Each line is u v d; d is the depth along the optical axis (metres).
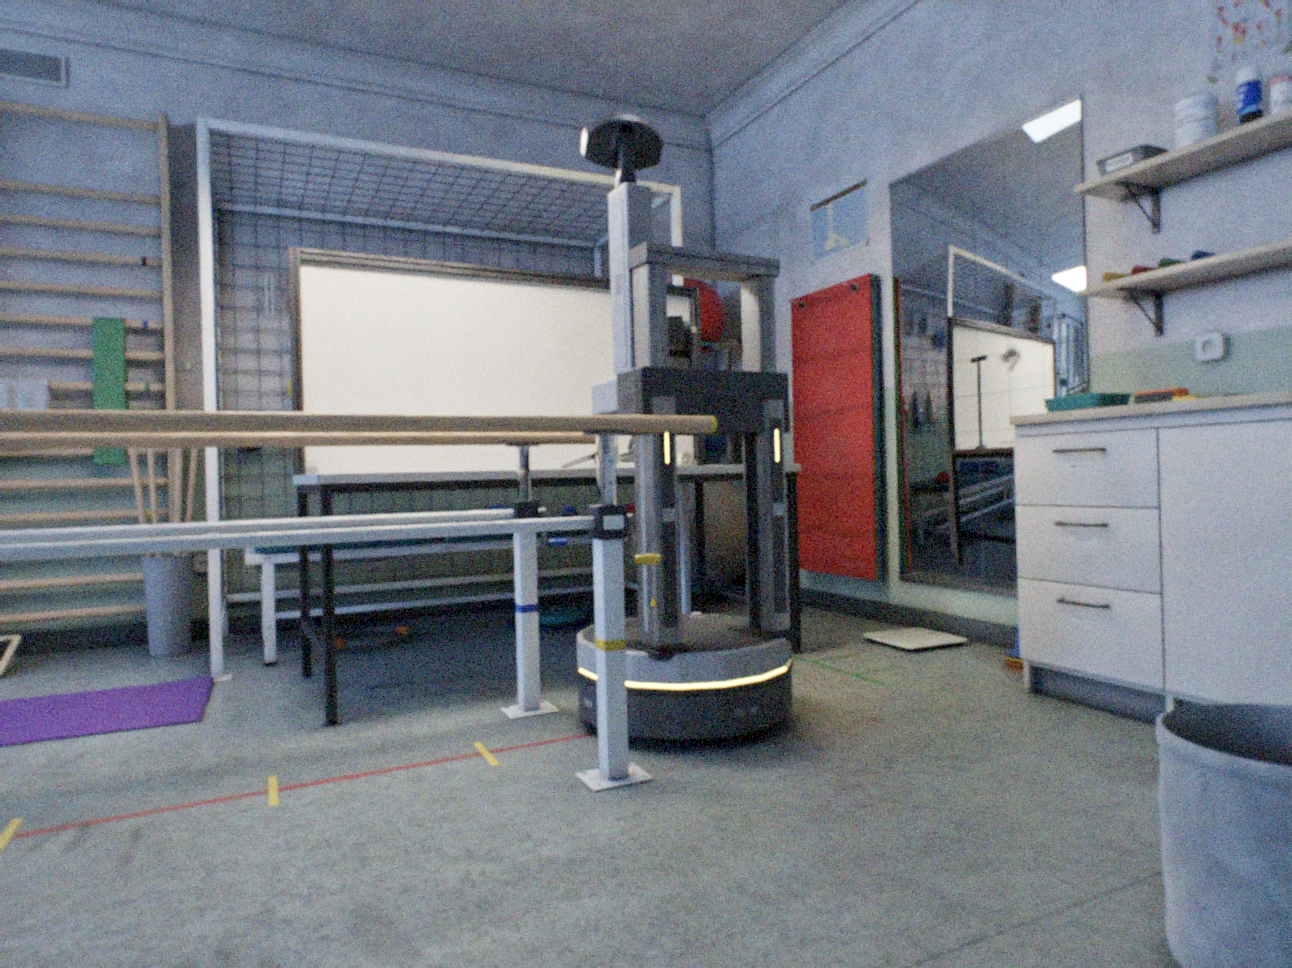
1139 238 2.694
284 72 4.041
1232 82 2.431
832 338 3.980
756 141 4.669
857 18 3.823
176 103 3.850
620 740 1.908
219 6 3.675
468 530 1.773
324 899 1.398
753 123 4.692
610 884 1.424
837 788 1.828
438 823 1.697
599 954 1.216
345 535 1.664
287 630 4.007
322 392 3.084
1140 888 1.364
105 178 3.724
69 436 1.992
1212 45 2.477
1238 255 2.217
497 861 1.521
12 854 1.604
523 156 4.581
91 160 3.702
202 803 1.837
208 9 3.696
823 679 2.790
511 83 4.430
